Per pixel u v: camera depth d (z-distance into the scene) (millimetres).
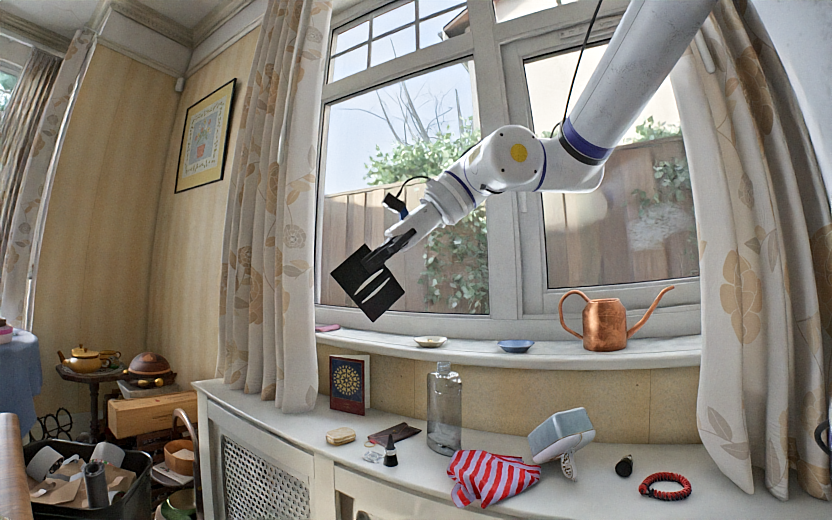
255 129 1082
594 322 628
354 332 999
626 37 397
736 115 419
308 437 618
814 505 221
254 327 894
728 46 484
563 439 430
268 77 1150
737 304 365
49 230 1308
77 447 623
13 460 259
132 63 1805
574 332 671
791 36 106
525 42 1013
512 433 628
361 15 1465
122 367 1270
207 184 1540
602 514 328
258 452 694
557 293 803
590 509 344
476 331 865
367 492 510
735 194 450
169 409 1024
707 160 442
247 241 993
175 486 760
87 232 1483
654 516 298
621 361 536
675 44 356
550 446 449
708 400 375
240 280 950
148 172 1852
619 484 386
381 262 662
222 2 1892
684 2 316
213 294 1318
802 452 266
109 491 538
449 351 737
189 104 1945
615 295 726
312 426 675
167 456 847
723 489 305
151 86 1914
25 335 1007
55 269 1302
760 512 244
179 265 1548
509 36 1027
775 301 333
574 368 579
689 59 466
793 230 343
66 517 403
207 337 1284
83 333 1354
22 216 1284
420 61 1191
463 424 688
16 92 1599
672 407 485
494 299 864
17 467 251
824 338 307
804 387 290
